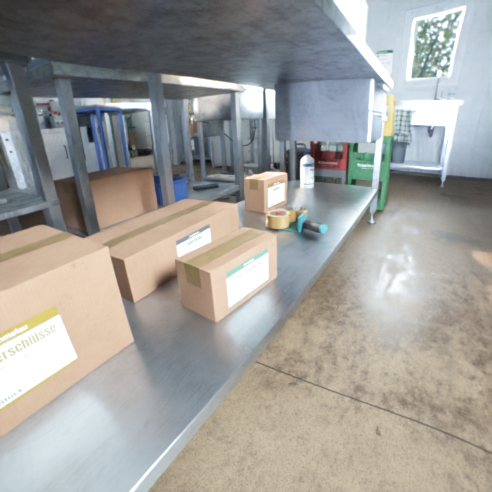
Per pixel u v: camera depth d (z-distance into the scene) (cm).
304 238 106.2
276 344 88.9
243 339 57.7
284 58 86.3
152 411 41.9
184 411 42.0
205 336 58.9
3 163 223.8
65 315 43.6
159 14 47.2
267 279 76.6
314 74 115.9
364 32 147.9
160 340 57.8
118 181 126.1
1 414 37.2
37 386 40.8
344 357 81.6
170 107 483.8
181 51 72.6
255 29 58.1
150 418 40.8
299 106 143.7
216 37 62.5
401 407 63.9
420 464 51.8
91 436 37.7
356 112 130.2
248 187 136.8
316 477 51.1
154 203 147.1
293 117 147.7
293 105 145.2
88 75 93.1
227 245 69.9
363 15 140.5
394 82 333.0
